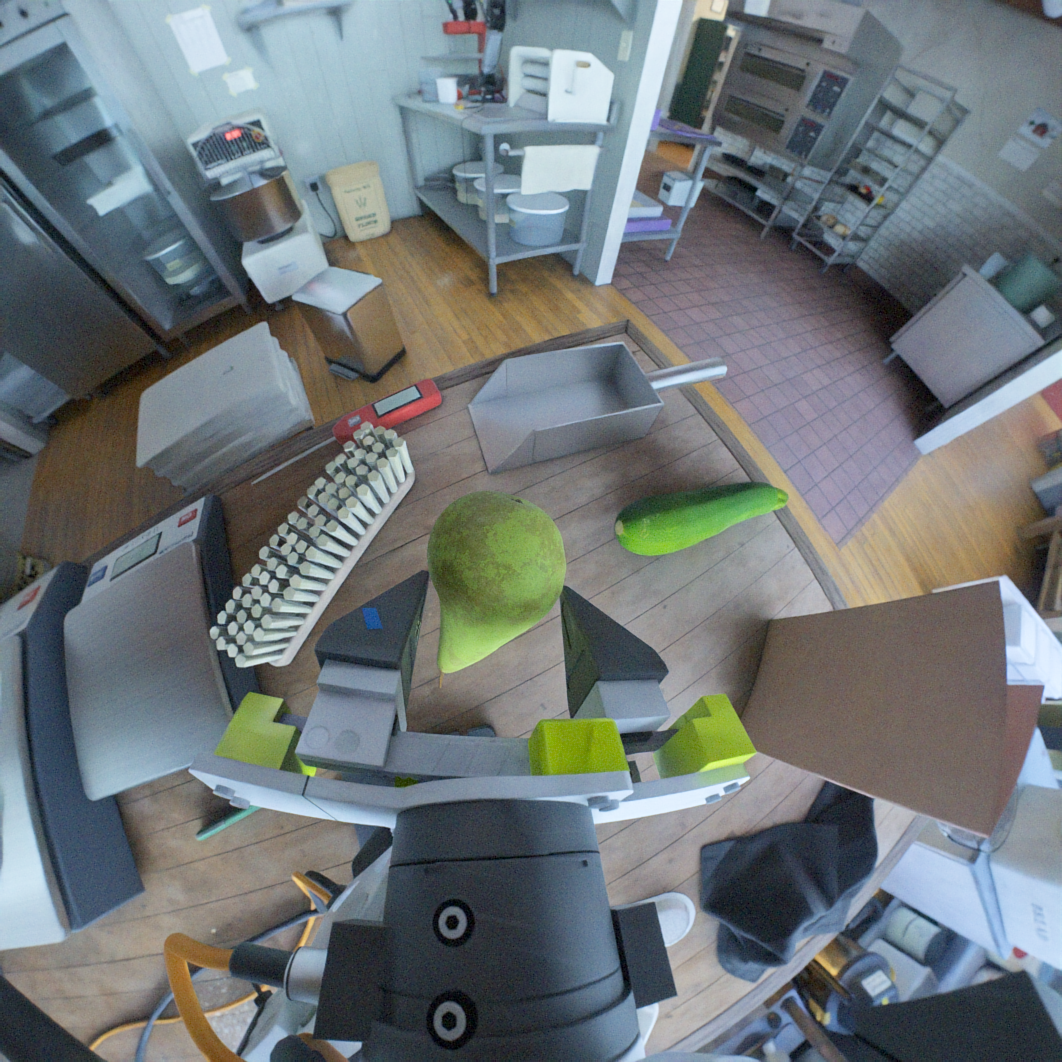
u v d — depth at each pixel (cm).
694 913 17.4
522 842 5.2
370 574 27.0
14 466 120.4
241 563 26.4
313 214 180.9
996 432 185.1
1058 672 68.4
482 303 172.5
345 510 22.4
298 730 7.7
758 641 26.4
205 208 118.2
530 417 33.2
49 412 123.8
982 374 129.4
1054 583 96.3
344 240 203.4
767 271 221.6
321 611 24.9
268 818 18.8
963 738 8.2
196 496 28.5
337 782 6.3
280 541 21.6
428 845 5.2
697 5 216.7
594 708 9.6
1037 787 36.0
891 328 218.8
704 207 268.2
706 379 32.1
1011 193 97.3
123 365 132.8
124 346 125.8
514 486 30.6
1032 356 99.1
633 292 185.7
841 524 133.7
